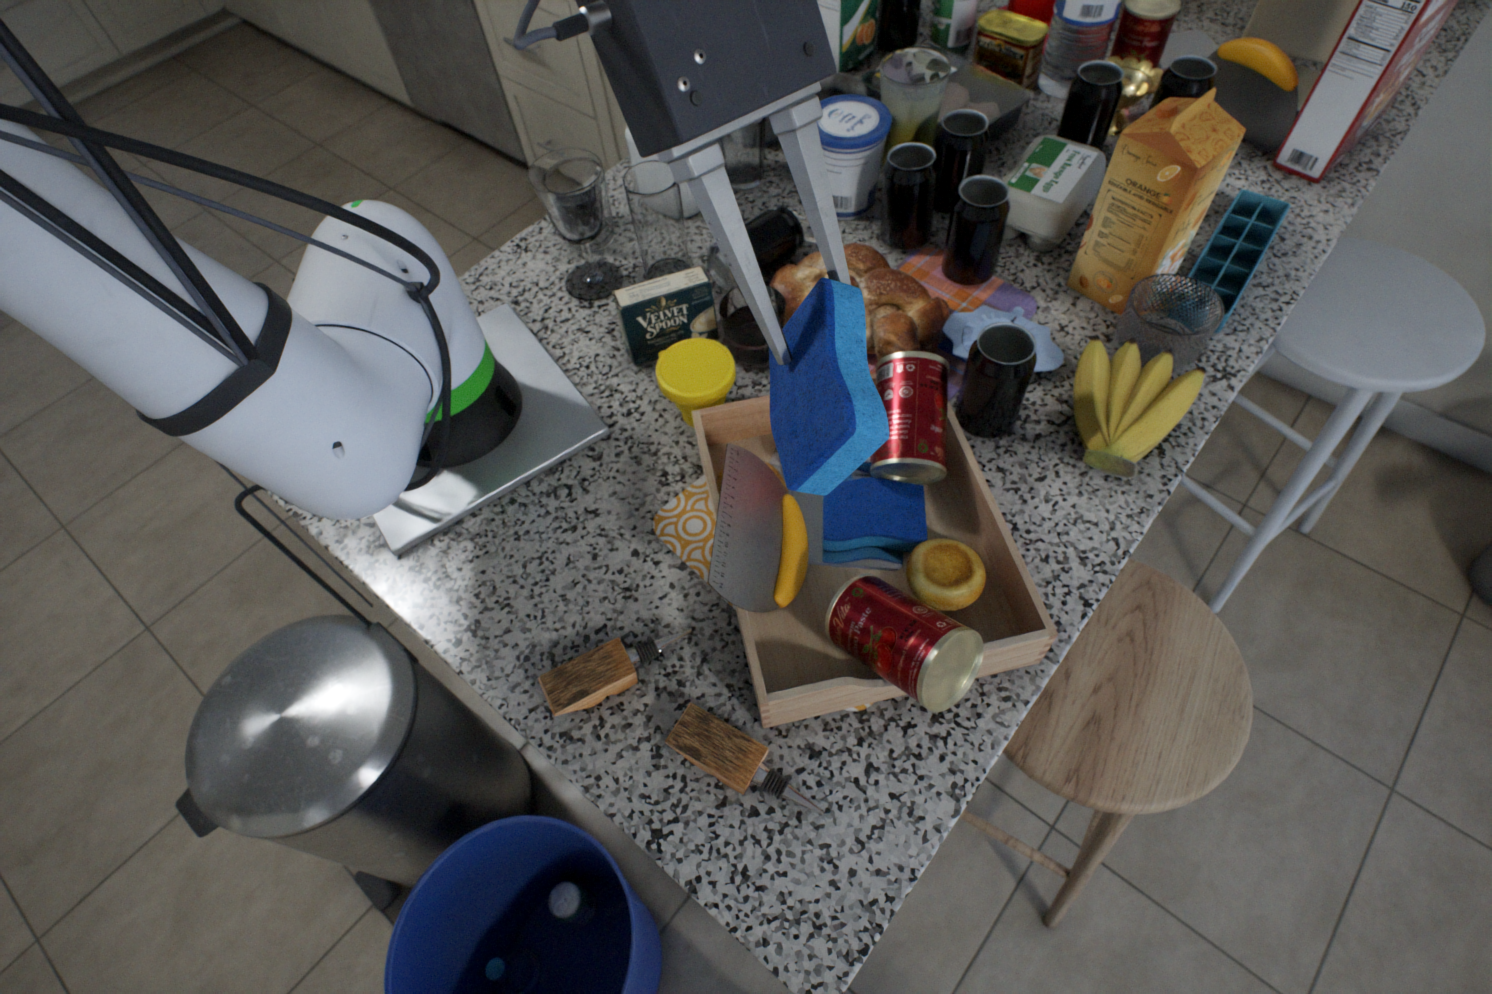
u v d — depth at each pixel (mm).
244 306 534
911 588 726
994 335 809
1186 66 1038
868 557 773
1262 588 1728
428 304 689
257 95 3114
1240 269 939
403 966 1096
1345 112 973
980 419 825
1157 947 1379
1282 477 1877
